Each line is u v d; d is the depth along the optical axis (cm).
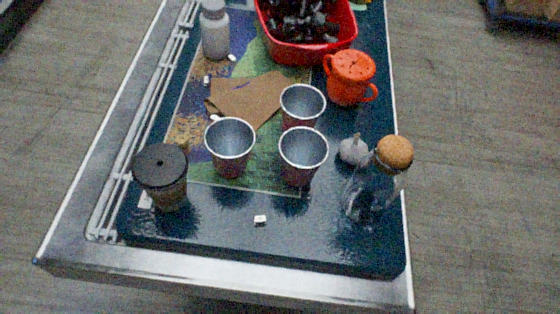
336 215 65.3
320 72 85.5
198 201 64.1
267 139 72.9
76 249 60.3
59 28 220.6
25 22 219.0
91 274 59.8
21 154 171.1
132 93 79.9
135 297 141.9
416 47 246.1
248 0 98.1
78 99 192.3
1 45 203.3
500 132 210.6
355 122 78.0
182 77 80.0
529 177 194.6
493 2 258.5
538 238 174.7
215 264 61.2
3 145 172.7
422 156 194.9
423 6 274.5
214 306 143.0
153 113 77.7
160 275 59.1
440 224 173.4
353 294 60.8
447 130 207.2
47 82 196.5
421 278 157.9
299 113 74.6
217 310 142.4
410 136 201.8
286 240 61.8
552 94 234.0
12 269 143.0
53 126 181.4
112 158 70.4
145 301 141.5
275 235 62.1
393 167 51.6
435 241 168.2
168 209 61.2
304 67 85.6
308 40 81.5
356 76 71.1
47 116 184.4
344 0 89.1
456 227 173.4
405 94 219.8
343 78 71.5
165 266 60.2
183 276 59.5
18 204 157.6
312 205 65.9
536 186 191.8
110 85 199.9
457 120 212.4
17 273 142.4
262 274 61.1
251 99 75.8
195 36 87.9
